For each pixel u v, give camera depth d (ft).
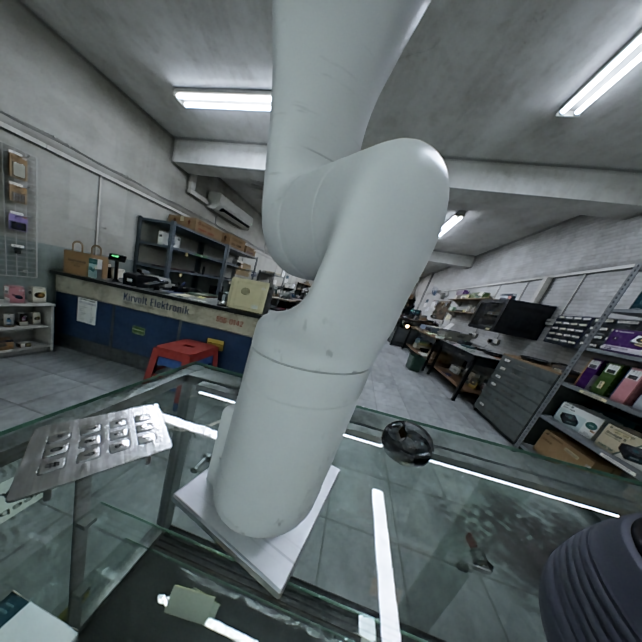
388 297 0.372
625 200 5.473
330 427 0.429
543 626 0.431
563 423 4.591
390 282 0.356
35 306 5.712
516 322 7.481
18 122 4.583
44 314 5.697
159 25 4.092
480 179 6.005
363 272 0.315
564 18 3.028
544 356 6.969
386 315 0.397
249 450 0.437
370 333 0.384
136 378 5.372
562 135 4.761
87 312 5.929
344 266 0.302
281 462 0.424
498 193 6.041
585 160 5.294
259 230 14.731
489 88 4.099
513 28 3.225
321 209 0.318
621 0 2.779
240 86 5.060
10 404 3.783
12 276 5.252
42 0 4.044
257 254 15.595
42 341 5.901
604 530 0.451
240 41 4.103
